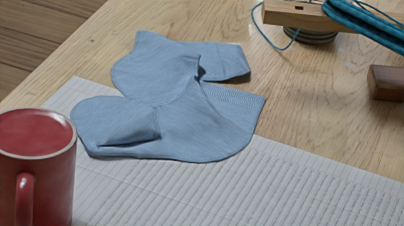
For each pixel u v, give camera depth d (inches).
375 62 49.32
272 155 41.47
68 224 35.63
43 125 34.64
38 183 33.40
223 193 38.90
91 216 36.78
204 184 39.24
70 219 35.74
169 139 41.21
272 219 37.91
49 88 43.77
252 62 47.85
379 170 41.55
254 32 50.43
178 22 50.35
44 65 45.33
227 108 43.92
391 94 46.04
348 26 43.47
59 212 34.66
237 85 45.90
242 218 37.74
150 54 46.51
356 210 39.01
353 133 43.68
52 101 42.88
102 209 37.19
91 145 39.85
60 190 34.15
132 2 51.58
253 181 39.79
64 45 47.06
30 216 32.28
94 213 36.94
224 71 46.09
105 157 39.95
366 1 55.05
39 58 107.51
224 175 39.90
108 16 49.99
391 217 38.91
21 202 32.15
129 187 38.50
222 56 46.69
